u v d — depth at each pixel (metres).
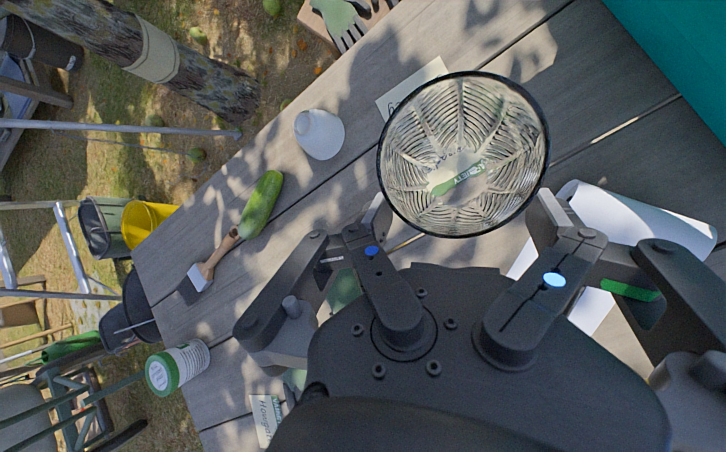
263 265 0.448
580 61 0.273
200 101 1.209
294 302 0.082
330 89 0.385
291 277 0.093
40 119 2.251
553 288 0.064
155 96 1.653
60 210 1.628
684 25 0.204
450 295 0.075
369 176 0.368
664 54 0.236
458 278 0.080
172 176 1.631
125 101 1.770
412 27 0.336
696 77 0.222
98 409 1.713
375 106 0.360
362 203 0.373
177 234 0.531
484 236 0.315
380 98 0.355
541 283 0.066
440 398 0.053
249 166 0.451
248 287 0.464
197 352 0.490
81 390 1.114
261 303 0.084
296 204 0.417
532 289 0.065
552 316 0.055
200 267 0.486
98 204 1.480
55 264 2.293
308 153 0.385
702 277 0.065
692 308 0.059
